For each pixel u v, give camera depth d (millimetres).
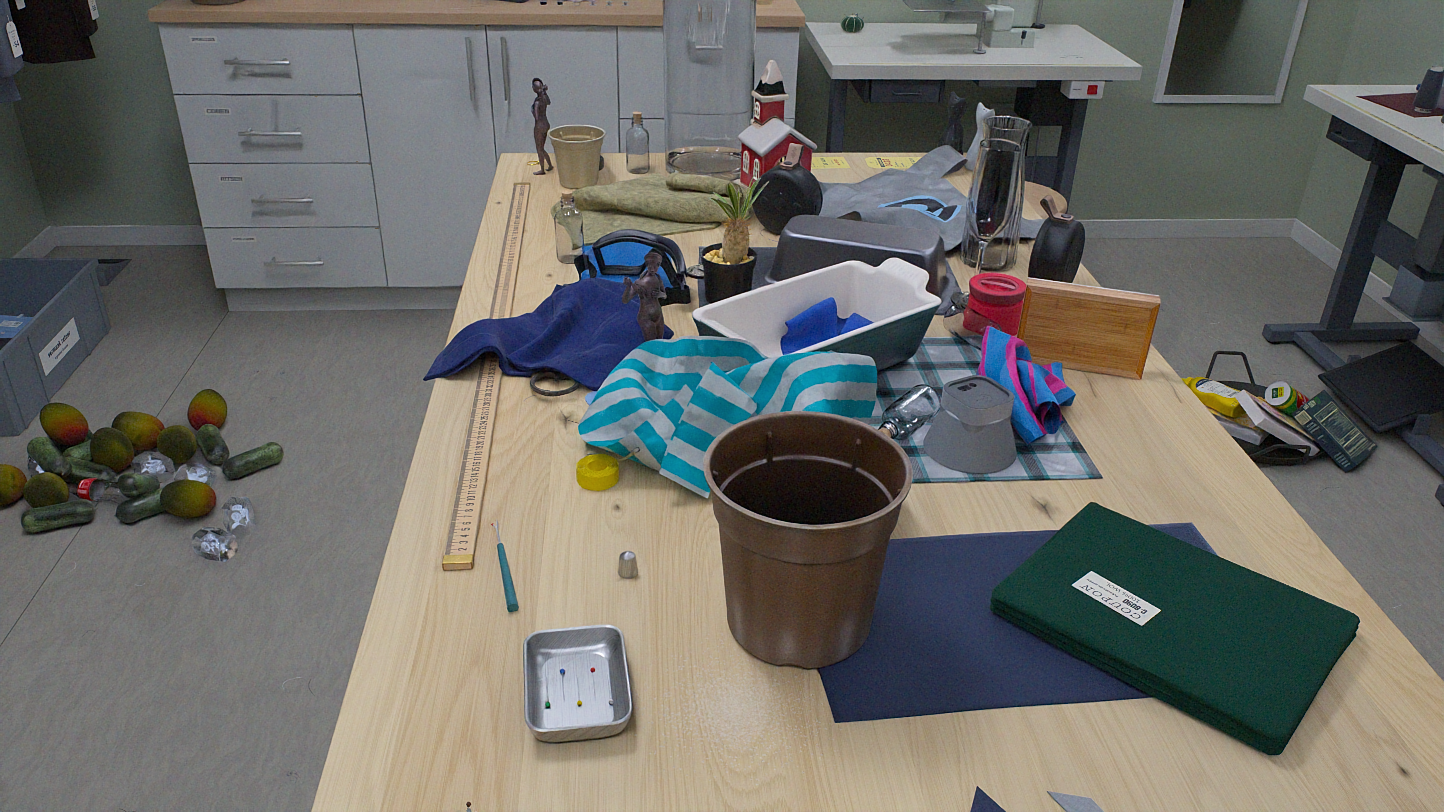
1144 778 830
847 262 1421
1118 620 944
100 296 3286
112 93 3643
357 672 903
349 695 882
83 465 2645
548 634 919
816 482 973
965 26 3675
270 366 3182
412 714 866
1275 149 4050
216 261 3328
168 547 2474
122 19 3534
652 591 997
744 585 890
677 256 1491
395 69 3092
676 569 1025
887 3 3690
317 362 3209
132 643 2214
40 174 3755
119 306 3485
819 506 982
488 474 1148
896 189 1871
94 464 2649
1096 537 1043
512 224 1709
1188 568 1006
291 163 3202
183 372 3141
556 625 956
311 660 2186
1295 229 4183
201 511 2536
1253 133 4013
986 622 972
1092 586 980
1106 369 1358
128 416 2734
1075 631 931
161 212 3851
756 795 808
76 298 3144
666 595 993
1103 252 4048
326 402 3020
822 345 1224
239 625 2266
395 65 3087
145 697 2093
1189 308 3659
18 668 2149
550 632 919
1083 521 1064
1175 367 3308
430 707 873
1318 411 2887
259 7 3012
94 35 3551
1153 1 3753
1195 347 3422
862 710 879
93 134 3703
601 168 1954
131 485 2516
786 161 1680
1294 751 856
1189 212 4148
